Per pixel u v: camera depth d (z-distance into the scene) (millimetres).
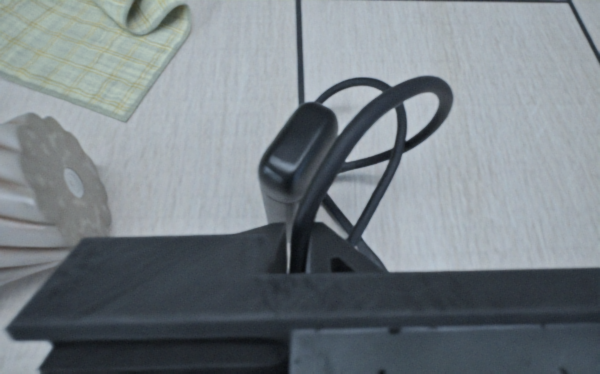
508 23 257
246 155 201
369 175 198
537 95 228
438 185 197
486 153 207
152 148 200
